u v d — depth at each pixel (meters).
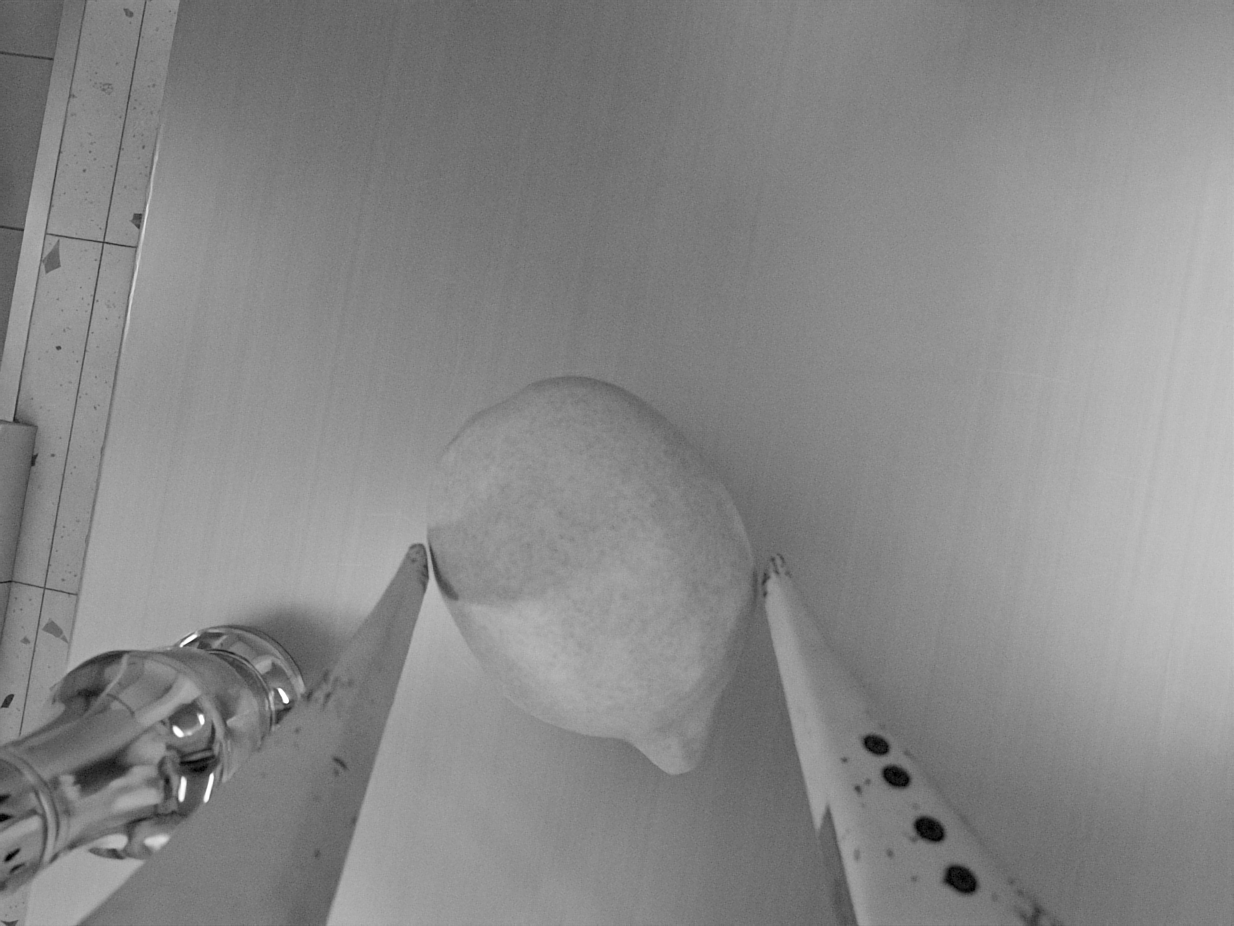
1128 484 0.214
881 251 0.222
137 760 0.180
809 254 0.224
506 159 0.234
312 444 0.240
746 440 0.226
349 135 0.240
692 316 0.228
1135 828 0.213
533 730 0.231
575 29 0.232
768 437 0.225
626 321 0.230
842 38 0.224
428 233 0.236
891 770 0.126
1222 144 0.213
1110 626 0.214
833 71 0.224
